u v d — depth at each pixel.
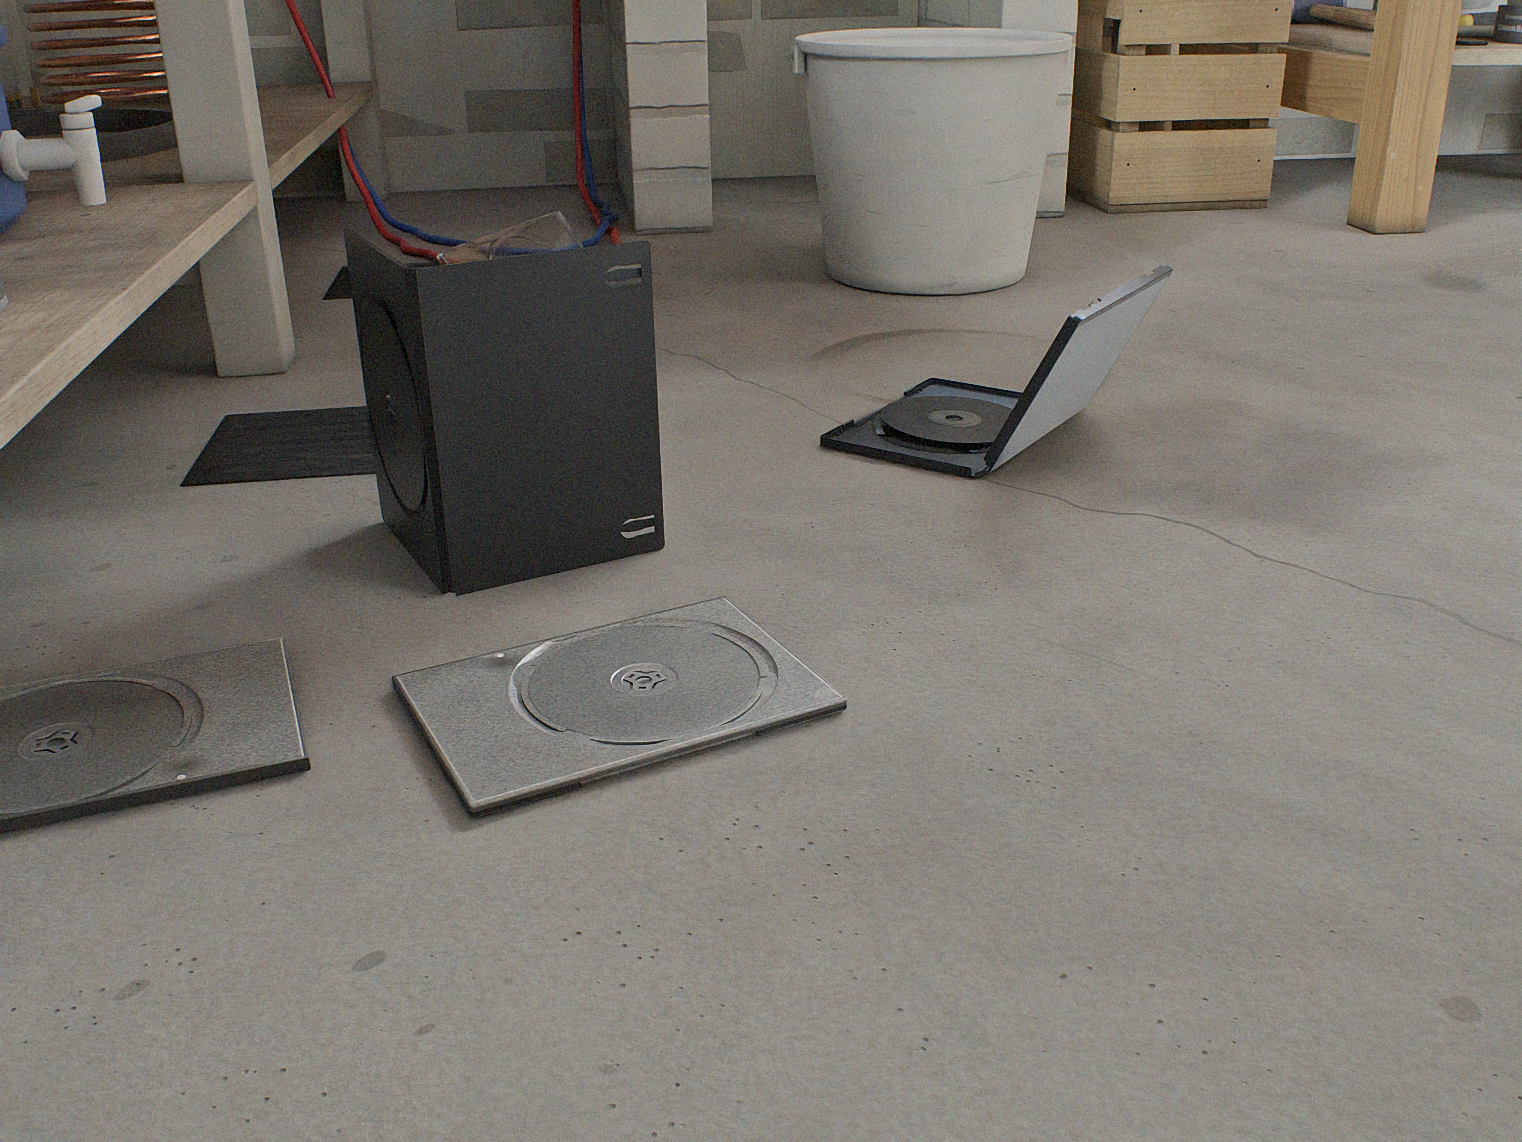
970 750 0.650
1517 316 1.359
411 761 0.648
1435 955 0.514
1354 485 0.950
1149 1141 0.437
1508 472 0.969
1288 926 0.531
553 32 2.061
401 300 0.749
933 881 0.561
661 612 0.769
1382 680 0.703
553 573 0.833
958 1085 0.461
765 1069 0.469
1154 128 2.075
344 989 0.507
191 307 1.471
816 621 0.774
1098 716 0.676
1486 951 0.515
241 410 1.141
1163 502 0.927
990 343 1.288
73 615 0.795
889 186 1.406
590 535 0.837
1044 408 0.968
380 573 0.842
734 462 1.008
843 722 0.675
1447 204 1.919
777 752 0.651
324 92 1.843
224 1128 0.447
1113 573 0.826
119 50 1.982
